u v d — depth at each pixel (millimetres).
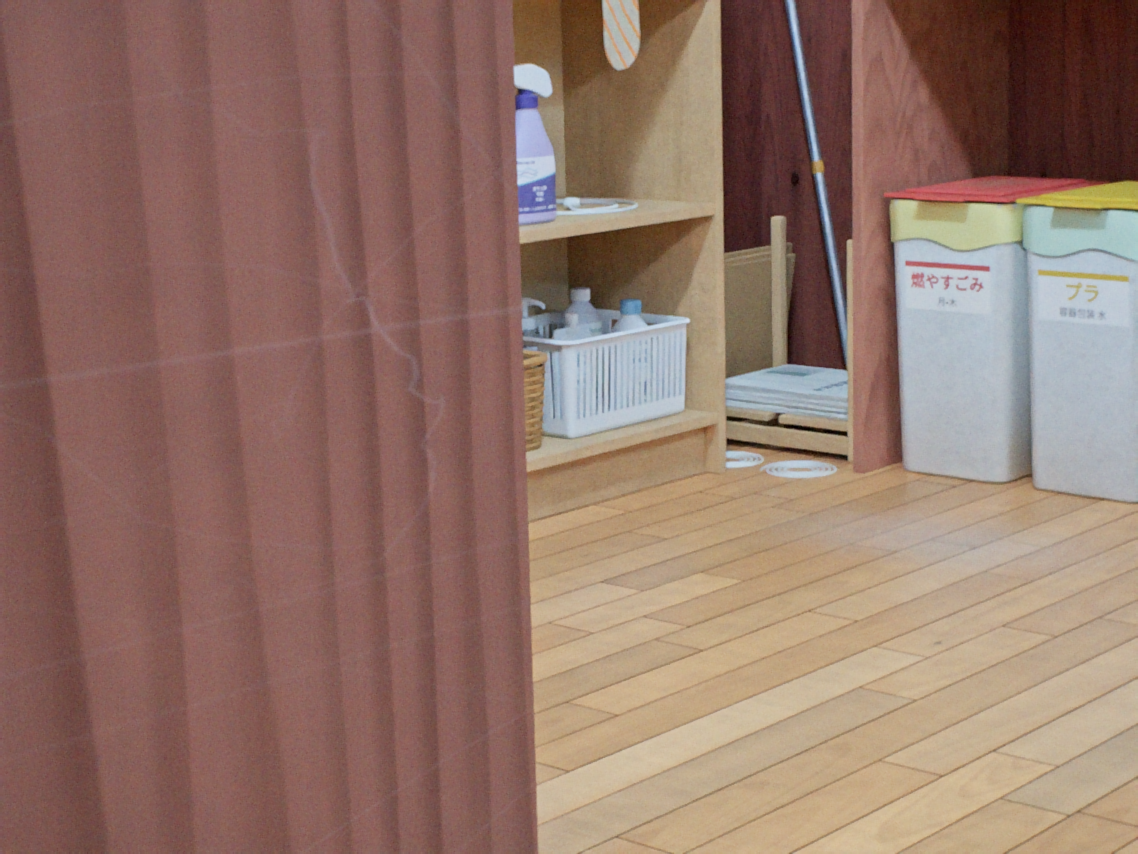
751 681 2508
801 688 2479
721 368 3545
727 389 3810
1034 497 3357
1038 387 3366
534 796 171
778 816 2100
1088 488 3340
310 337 149
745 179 4082
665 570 2996
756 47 4065
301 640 151
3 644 133
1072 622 2703
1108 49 3620
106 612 138
